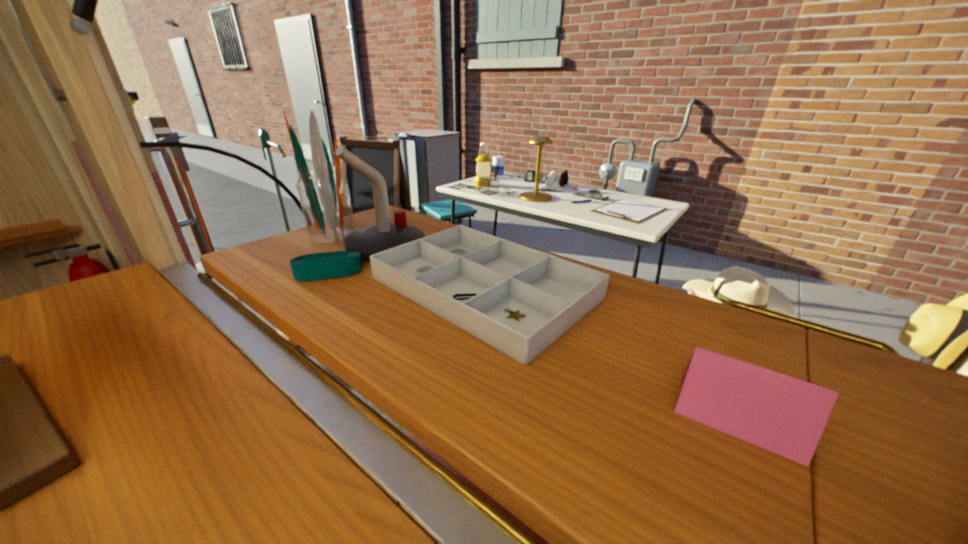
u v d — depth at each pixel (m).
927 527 0.227
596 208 1.696
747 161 2.712
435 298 0.418
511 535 0.247
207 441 0.317
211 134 9.049
